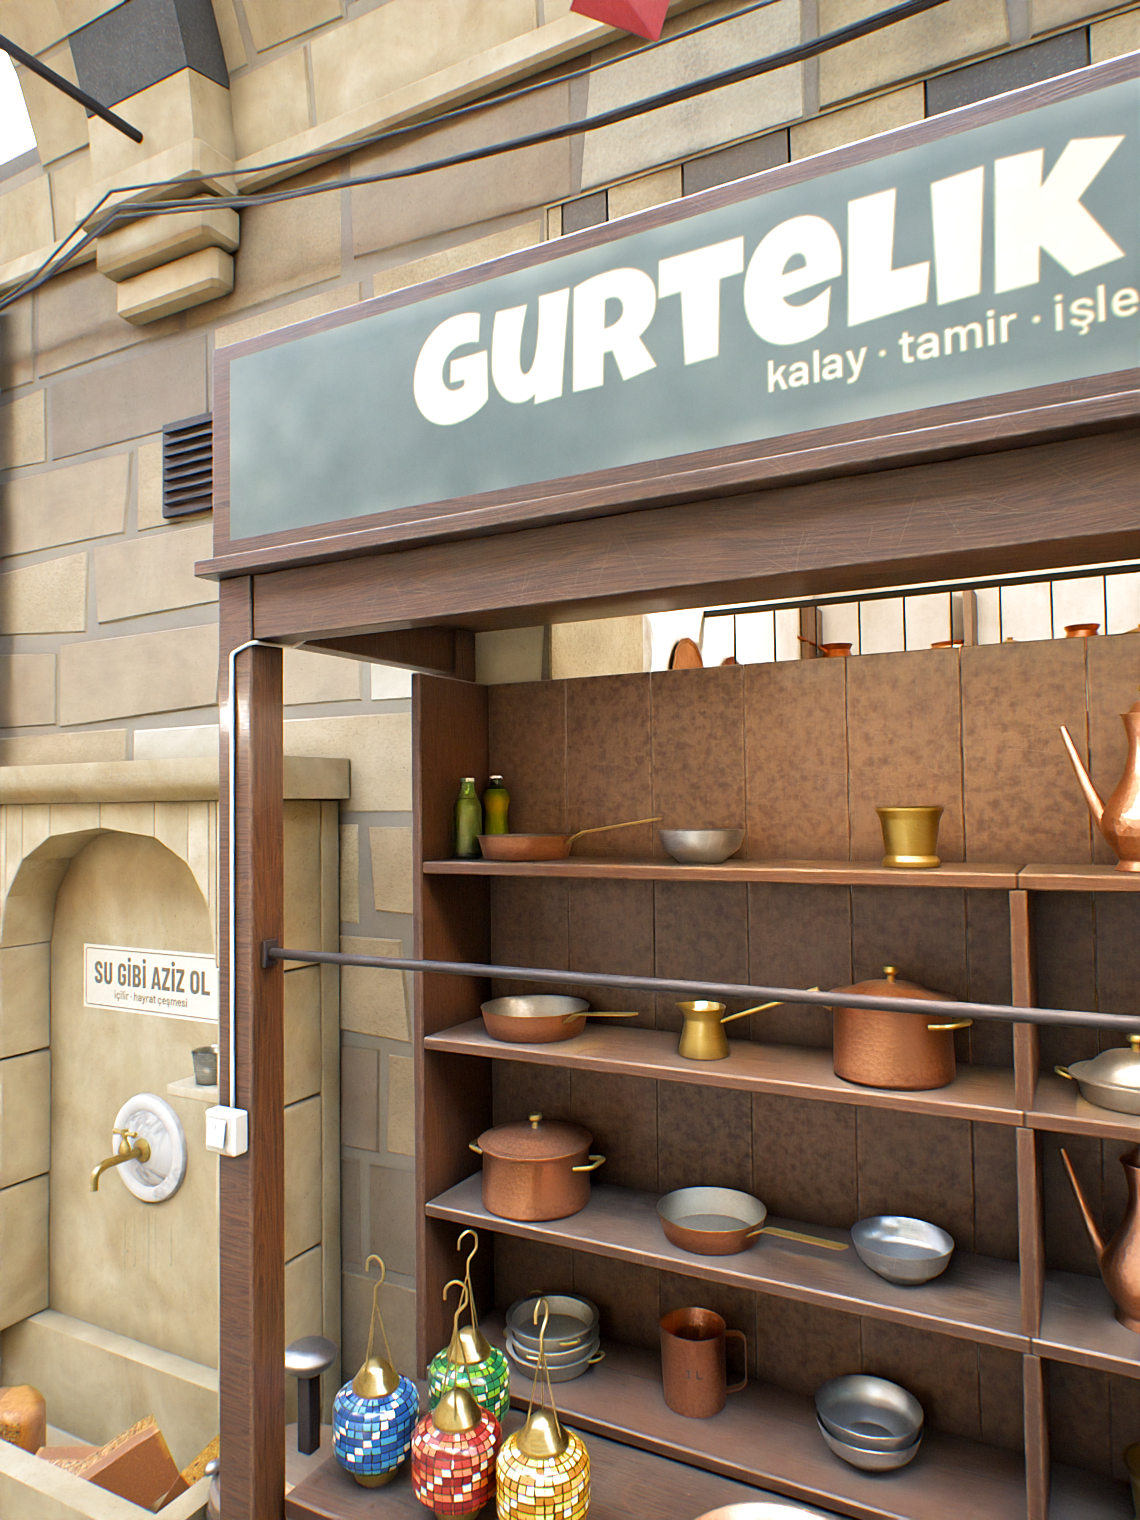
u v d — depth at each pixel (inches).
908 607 168.29
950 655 62.73
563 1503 52.21
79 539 104.84
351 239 88.13
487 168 81.15
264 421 57.83
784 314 43.12
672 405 45.53
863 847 65.00
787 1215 66.79
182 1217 91.32
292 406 56.80
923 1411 62.38
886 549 41.48
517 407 49.54
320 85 89.36
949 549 40.29
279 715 60.53
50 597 106.94
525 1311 71.93
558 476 48.31
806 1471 58.18
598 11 52.18
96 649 102.94
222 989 59.00
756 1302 67.66
